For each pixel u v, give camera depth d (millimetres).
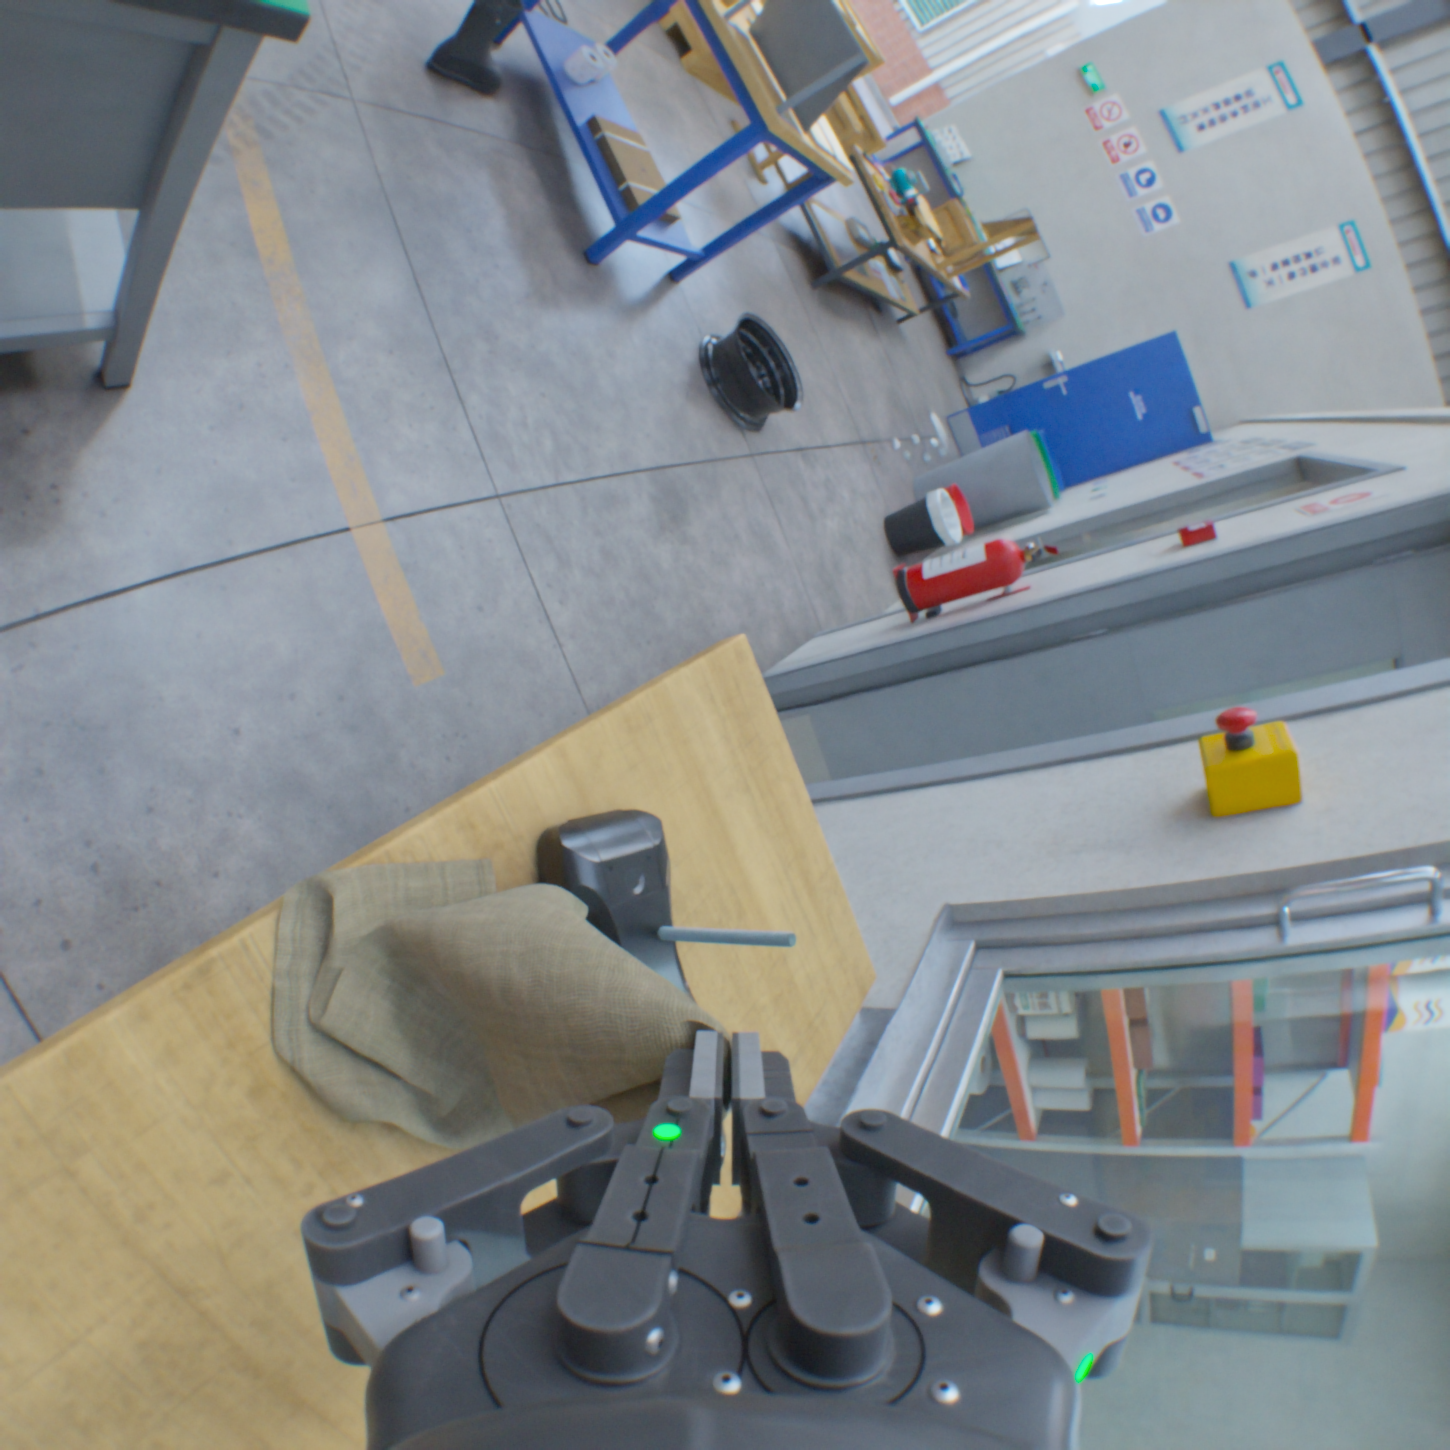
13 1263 107
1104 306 5691
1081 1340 59
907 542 3447
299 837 1058
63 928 727
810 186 1997
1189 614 1406
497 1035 191
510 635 1518
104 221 746
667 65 2947
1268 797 503
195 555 994
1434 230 3739
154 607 926
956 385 6193
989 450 3778
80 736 803
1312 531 1203
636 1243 73
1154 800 620
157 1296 132
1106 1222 72
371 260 1365
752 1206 96
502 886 276
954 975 548
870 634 2209
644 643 1866
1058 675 1617
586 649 1694
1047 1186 85
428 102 1571
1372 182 3810
